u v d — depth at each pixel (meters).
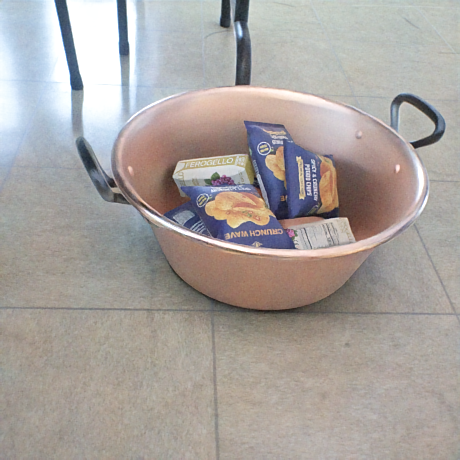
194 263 0.684
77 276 0.764
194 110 0.864
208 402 0.632
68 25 1.063
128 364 0.662
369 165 0.837
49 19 1.440
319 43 1.450
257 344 0.699
